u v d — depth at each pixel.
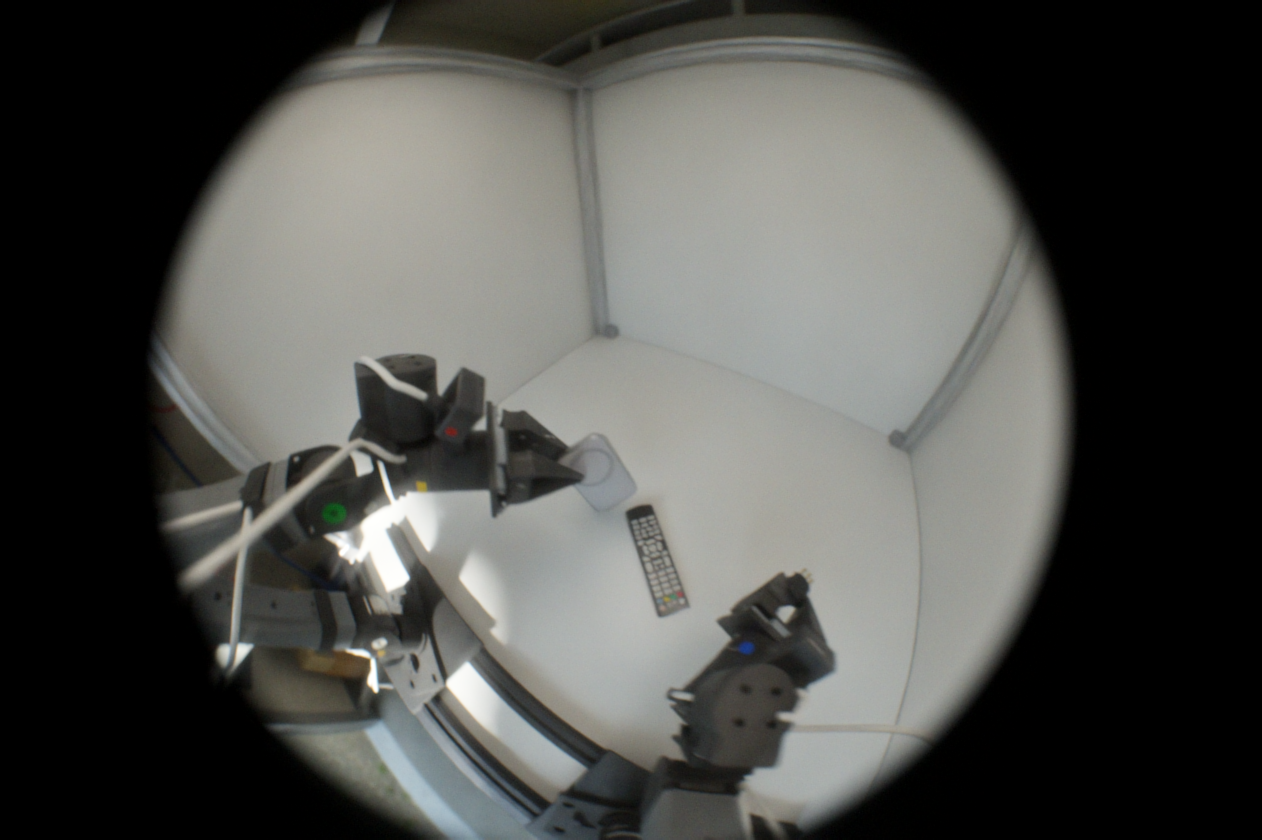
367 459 0.437
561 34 0.534
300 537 0.105
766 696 0.088
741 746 0.064
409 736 0.390
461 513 0.475
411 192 0.309
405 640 0.219
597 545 0.426
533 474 0.221
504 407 0.711
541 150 0.461
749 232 0.492
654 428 0.618
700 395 0.692
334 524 0.128
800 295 0.508
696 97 0.320
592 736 0.195
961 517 0.202
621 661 0.281
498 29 0.394
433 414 0.193
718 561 0.383
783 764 0.113
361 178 0.221
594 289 0.849
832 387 0.577
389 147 0.224
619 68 0.310
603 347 0.908
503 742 0.177
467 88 0.242
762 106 0.268
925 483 0.349
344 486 0.133
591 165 0.567
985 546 0.123
